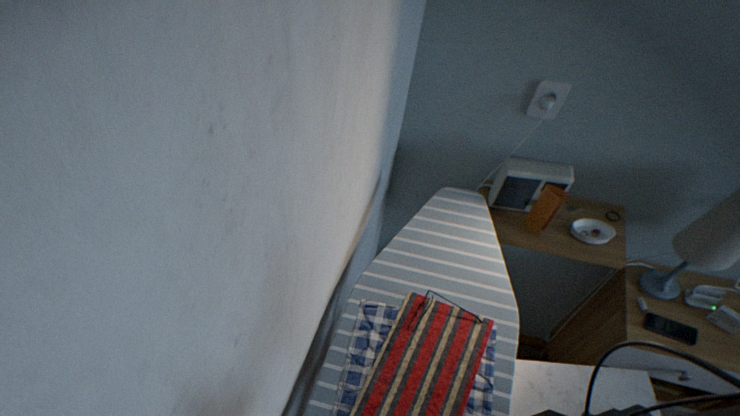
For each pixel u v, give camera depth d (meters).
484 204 0.902
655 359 1.131
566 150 1.051
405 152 1.197
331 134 0.475
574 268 1.357
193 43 0.195
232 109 0.247
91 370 0.194
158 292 0.229
